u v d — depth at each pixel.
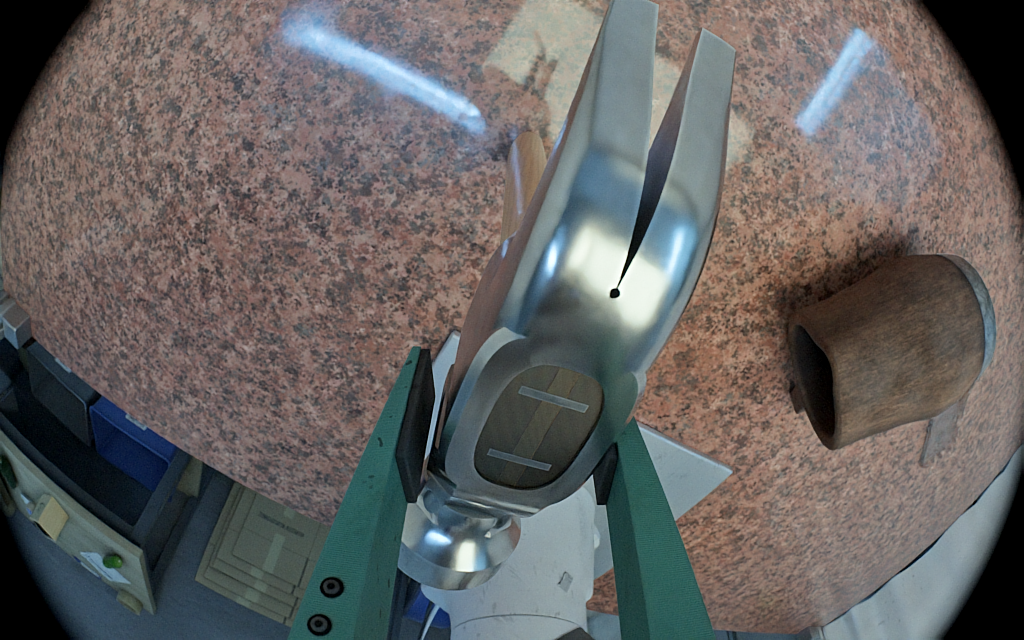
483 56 0.261
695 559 0.525
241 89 0.266
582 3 0.240
